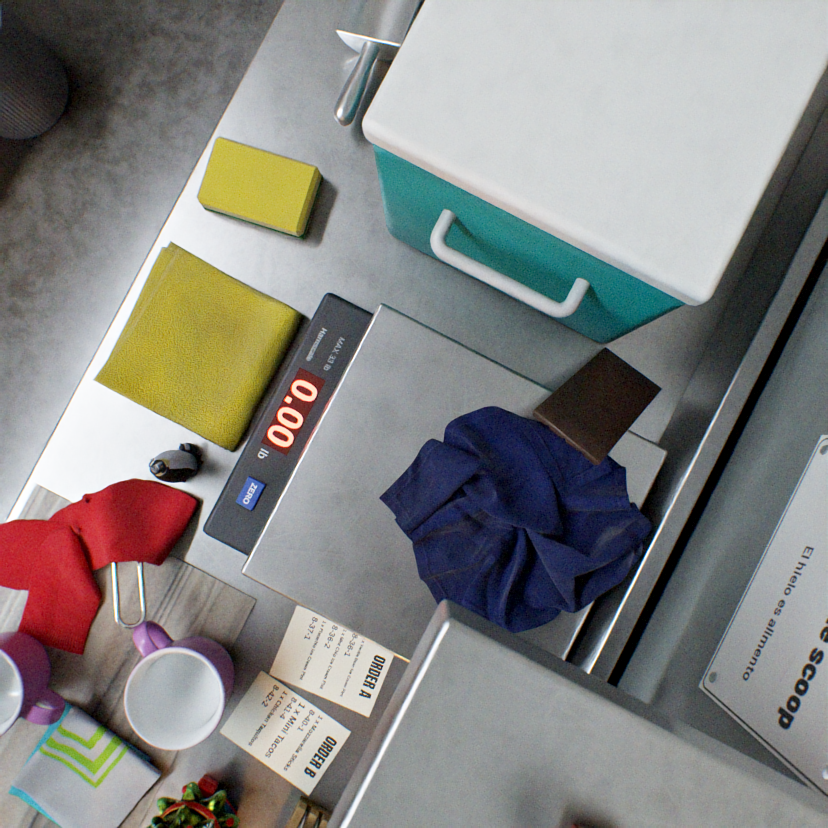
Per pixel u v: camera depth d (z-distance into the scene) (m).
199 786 0.620
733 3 0.436
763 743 0.366
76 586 0.636
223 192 0.633
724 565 0.501
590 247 0.438
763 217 0.662
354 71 0.636
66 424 0.655
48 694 0.612
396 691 0.243
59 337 1.564
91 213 1.575
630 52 0.435
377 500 0.580
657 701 0.497
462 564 0.558
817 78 0.435
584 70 0.435
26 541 0.645
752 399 0.593
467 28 0.436
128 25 1.592
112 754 0.626
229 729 0.642
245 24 1.592
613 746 0.220
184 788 0.602
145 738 0.573
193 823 0.578
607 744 0.220
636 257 0.431
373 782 0.220
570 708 0.220
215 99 1.585
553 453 0.566
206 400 0.641
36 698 0.606
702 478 0.552
